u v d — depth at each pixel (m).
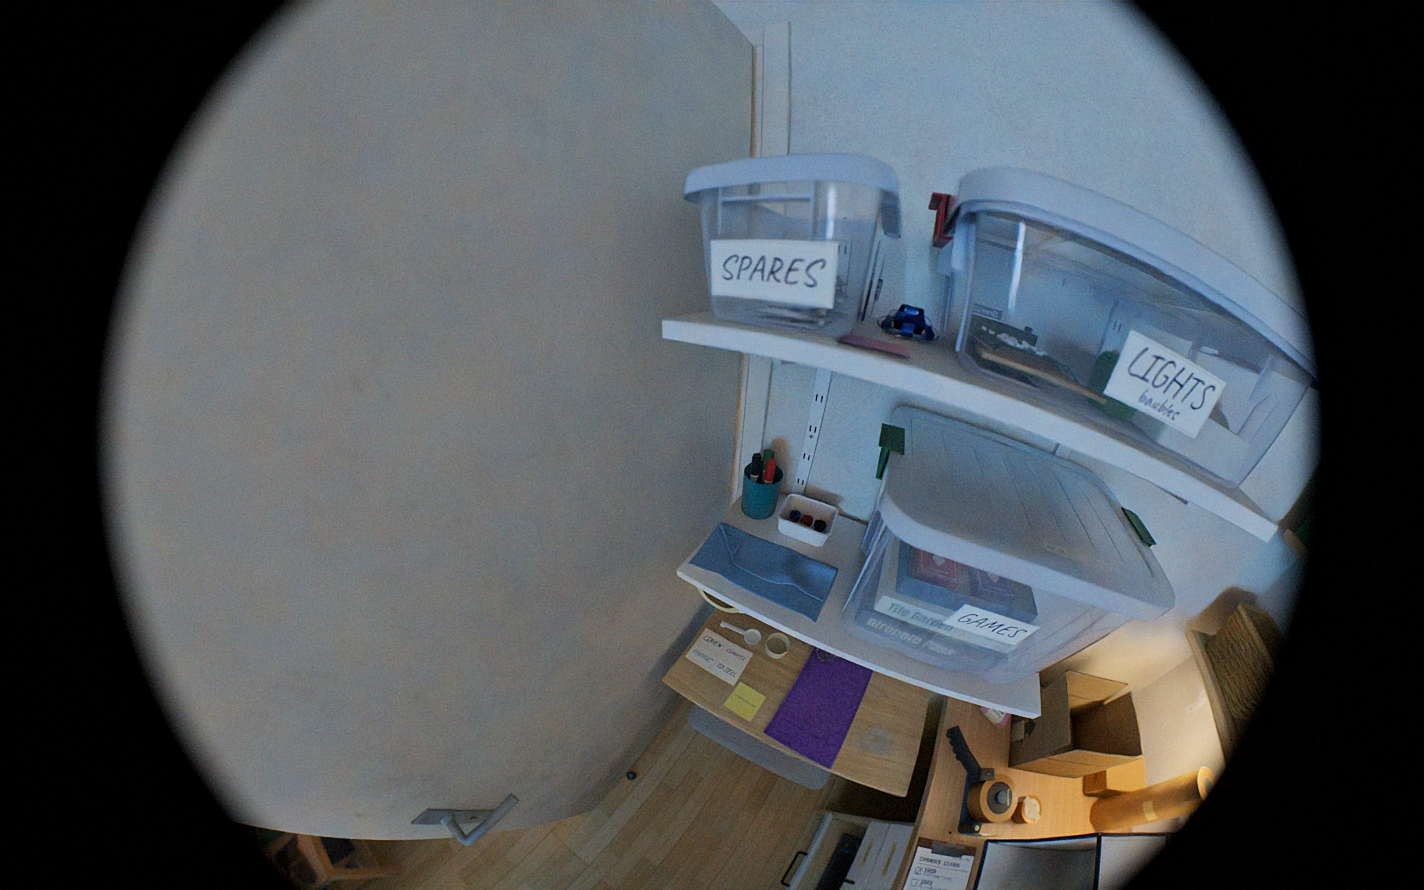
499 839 0.460
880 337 0.270
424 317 0.143
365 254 0.097
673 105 0.225
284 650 0.069
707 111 0.264
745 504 0.597
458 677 0.211
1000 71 0.136
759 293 0.242
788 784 0.795
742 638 0.737
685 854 0.549
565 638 0.354
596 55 0.137
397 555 0.157
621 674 0.531
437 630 0.191
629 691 0.593
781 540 0.554
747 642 0.718
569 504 0.309
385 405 0.136
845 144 0.317
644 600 0.521
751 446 0.658
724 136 0.307
